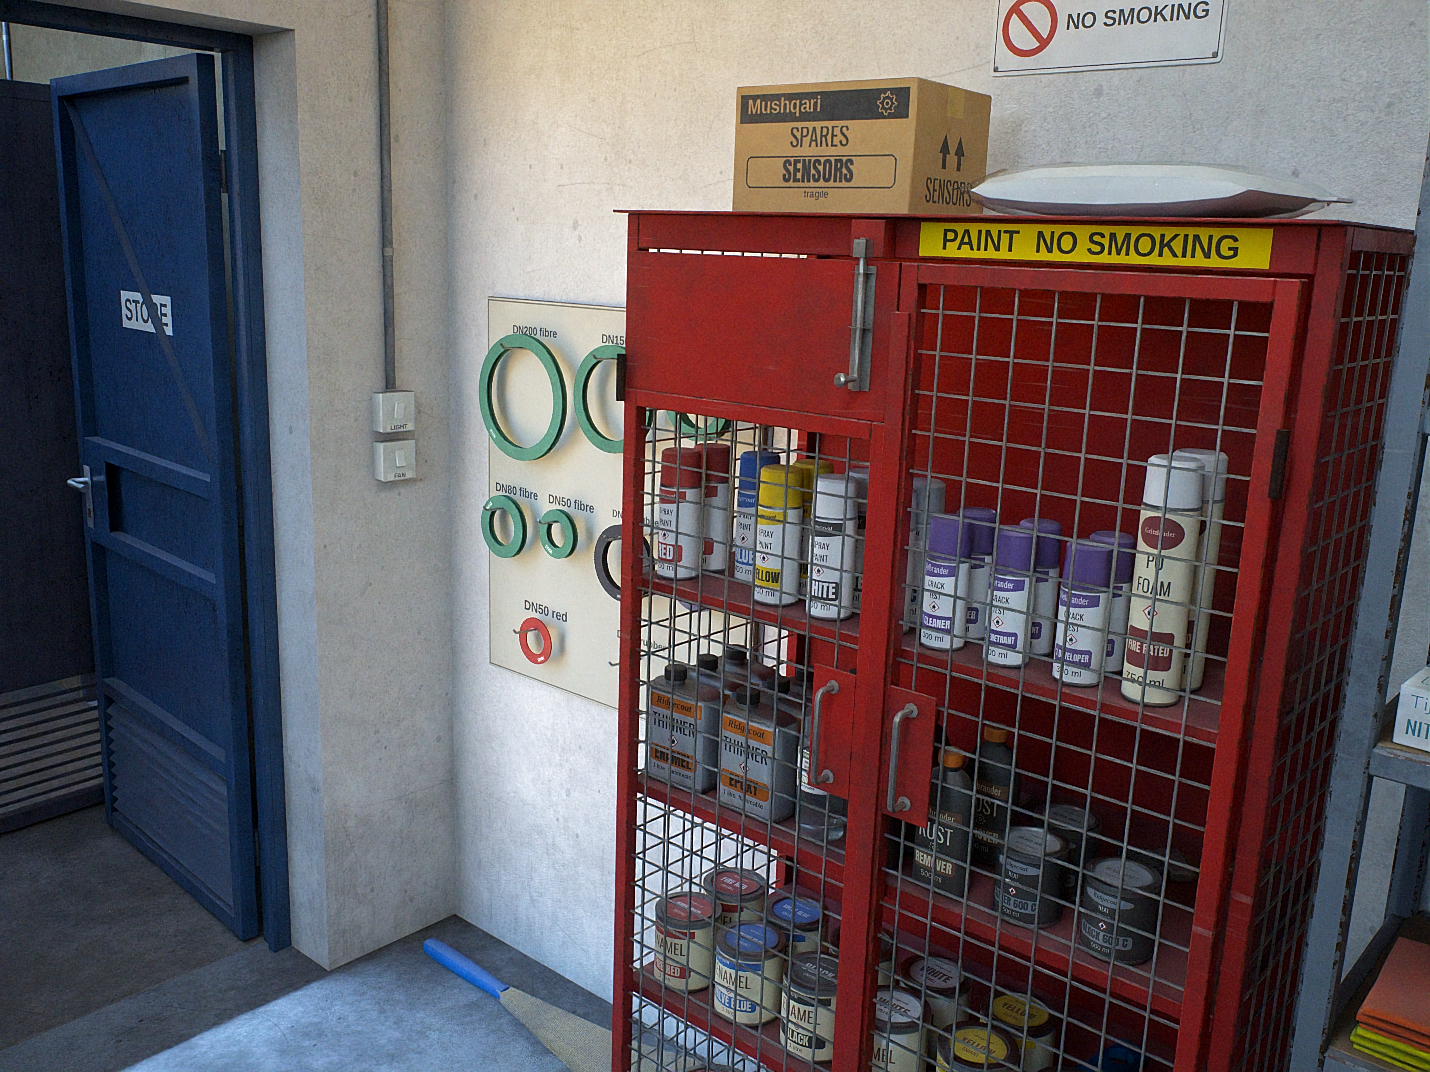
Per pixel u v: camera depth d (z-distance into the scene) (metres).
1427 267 1.229
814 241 1.670
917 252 1.571
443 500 3.027
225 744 3.012
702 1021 2.035
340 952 3.025
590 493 2.694
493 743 3.071
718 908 2.127
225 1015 2.824
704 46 2.342
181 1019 2.804
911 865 1.803
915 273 1.547
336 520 2.813
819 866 1.826
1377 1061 1.396
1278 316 1.281
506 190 2.753
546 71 2.620
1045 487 2.011
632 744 2.016
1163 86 1.813
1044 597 1.634
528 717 2.968
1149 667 1.476
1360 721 1.330
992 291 2.022
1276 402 1.294
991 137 1.996
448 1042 2.758
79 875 3.406
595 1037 2.744
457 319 2.926
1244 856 1.412
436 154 2.847
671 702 1.945
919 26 2.050
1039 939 1.620
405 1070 2.661
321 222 2.661
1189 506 1.432
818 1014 1.910
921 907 1.718
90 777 3.784
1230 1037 1.453
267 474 2.842
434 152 2.842
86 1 2.312
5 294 3.371
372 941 3.093
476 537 2.998
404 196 2.803
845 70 2.153
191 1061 2.664
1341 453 1.423
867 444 2.221
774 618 1.814
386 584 2.944
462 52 2.781
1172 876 1.780
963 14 1.997
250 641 2.953
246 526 2.888
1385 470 1.280
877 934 1.751
